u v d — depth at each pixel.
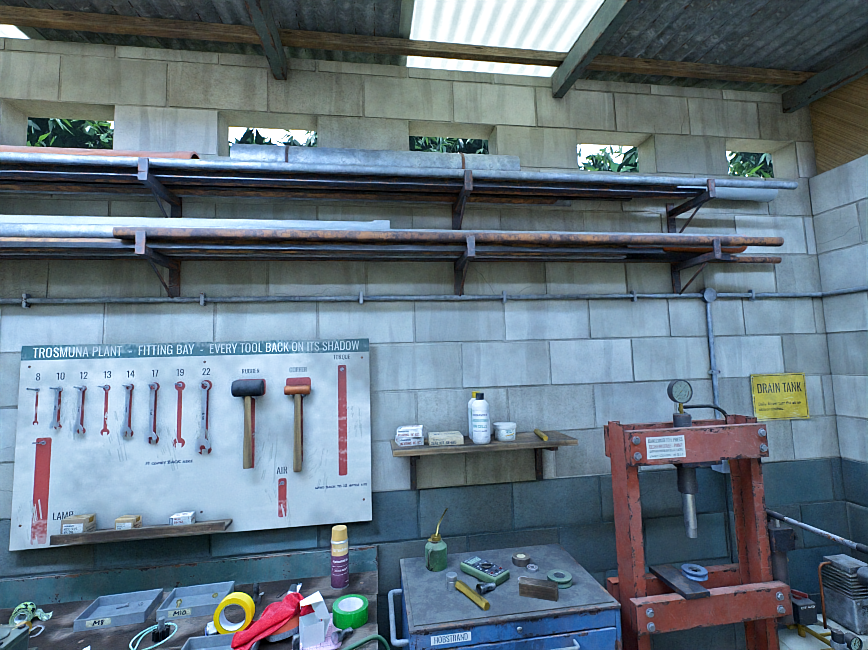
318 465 1.650
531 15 1.682
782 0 1.614
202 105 1.755
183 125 1.736
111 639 1.286
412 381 1.772
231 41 1.711
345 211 1.800
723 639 1.862
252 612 1.305
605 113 2.026
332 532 1.561
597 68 1.937
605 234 1.714
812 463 2.011
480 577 1.471
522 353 1.851
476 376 1.811
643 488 1.874
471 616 1.272
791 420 2.016
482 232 1.639
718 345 1.997
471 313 1.836
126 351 1.589
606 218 1.977
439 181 1.675
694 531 1.551
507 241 1.650
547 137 1.970
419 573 1.538
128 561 1.558
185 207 1.706
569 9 1.659
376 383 1.750
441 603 1.345
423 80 1.913
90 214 1.653
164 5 1.587
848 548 1.994
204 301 1.663
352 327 1.755
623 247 1.760
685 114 2.092
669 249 1.909
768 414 1.993
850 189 1.969
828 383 2.063
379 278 1.795
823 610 1.666
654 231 2.007
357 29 1.749
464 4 1.603
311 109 1.819
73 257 1.553
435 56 1.830
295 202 1.772
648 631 1.414
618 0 1.453
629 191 1.755
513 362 1.841
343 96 1.845
